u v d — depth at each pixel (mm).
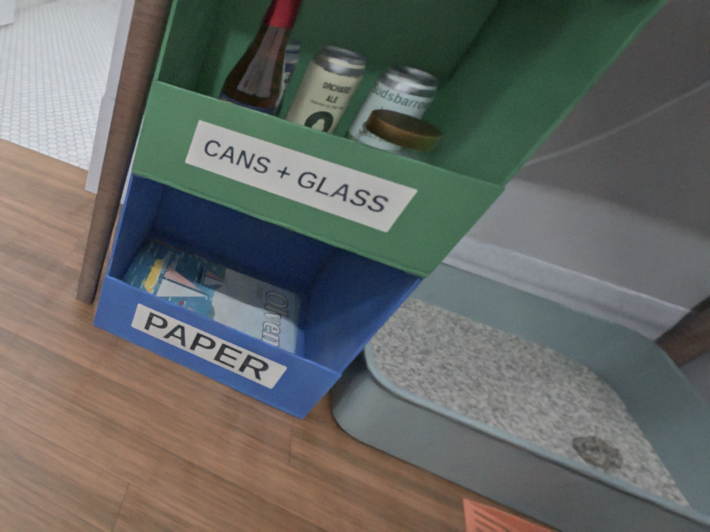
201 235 810
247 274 792
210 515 467
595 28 322
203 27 547
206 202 771
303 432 565
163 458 507
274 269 787
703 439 535
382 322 463
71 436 509
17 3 2060
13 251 743
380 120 419
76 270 733
